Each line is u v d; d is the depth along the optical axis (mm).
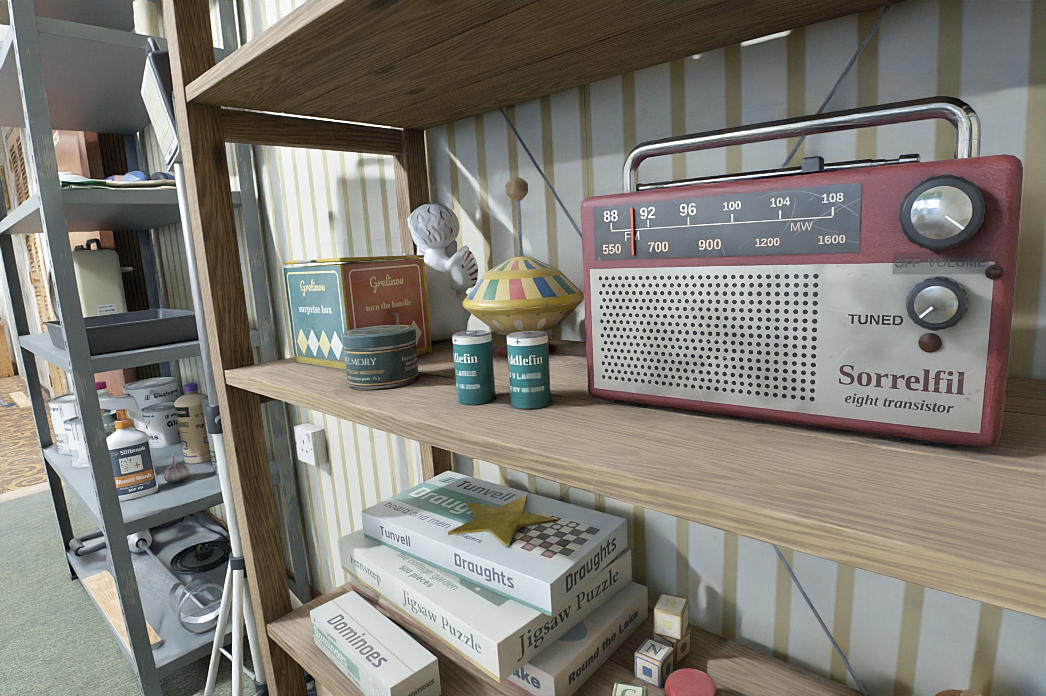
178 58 645
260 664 1077
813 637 646
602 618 681
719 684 622
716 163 631
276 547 779
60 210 1070
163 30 1631
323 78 606
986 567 214
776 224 355
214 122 679
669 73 648
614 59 603
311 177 1203
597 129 724
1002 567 210
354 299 650
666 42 557
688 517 300
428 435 442
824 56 541
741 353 383
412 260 712
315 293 674
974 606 533
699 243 388
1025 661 510
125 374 1976
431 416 459
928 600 559
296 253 1301
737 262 375
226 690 1316
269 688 811
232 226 705
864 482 291
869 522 251
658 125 669
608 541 707
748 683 620
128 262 2258
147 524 1228
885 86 513
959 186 280
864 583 599
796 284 354
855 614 610
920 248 311
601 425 411
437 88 674
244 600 1051
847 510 264
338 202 1150
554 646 638
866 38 496
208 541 1833
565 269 797
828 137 552
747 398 386
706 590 732
